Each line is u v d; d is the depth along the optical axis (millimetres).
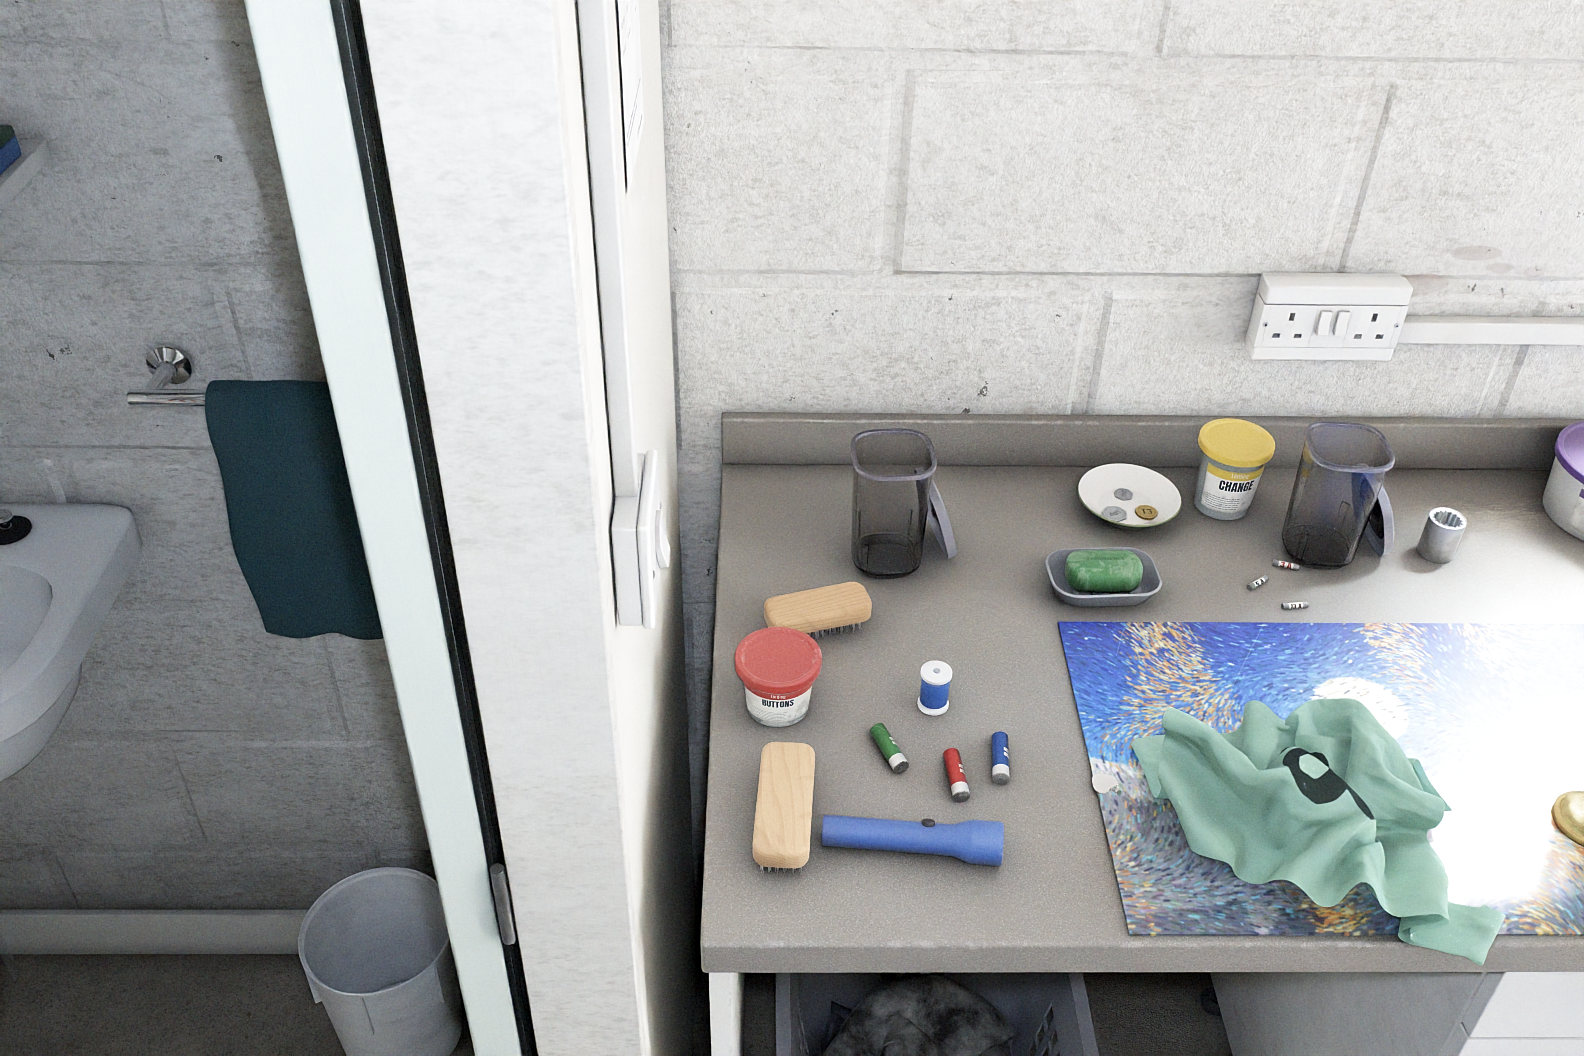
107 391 1531
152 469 1597
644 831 1183
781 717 1261
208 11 1283
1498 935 1115
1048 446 1568
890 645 1357
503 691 880
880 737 1248
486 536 803
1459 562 1470
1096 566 1392
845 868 1153
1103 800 1209
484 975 1060
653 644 1268
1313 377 1542
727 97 1339
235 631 1751
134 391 1449
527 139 658
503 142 659
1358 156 1389
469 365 733
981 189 1399
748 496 1534
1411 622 1396
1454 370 1539
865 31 1304
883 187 1401
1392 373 1540
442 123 653
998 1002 2024
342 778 1919
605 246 805
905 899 1131
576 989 1076
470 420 754
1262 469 1483
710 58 1320
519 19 624
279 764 1900
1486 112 1359
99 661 1778
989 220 1420
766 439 1557
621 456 896
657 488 954
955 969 1118
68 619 1467
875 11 1292
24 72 1316
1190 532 1500
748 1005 2087
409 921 2026
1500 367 1542
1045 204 1410
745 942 1097
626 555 903
